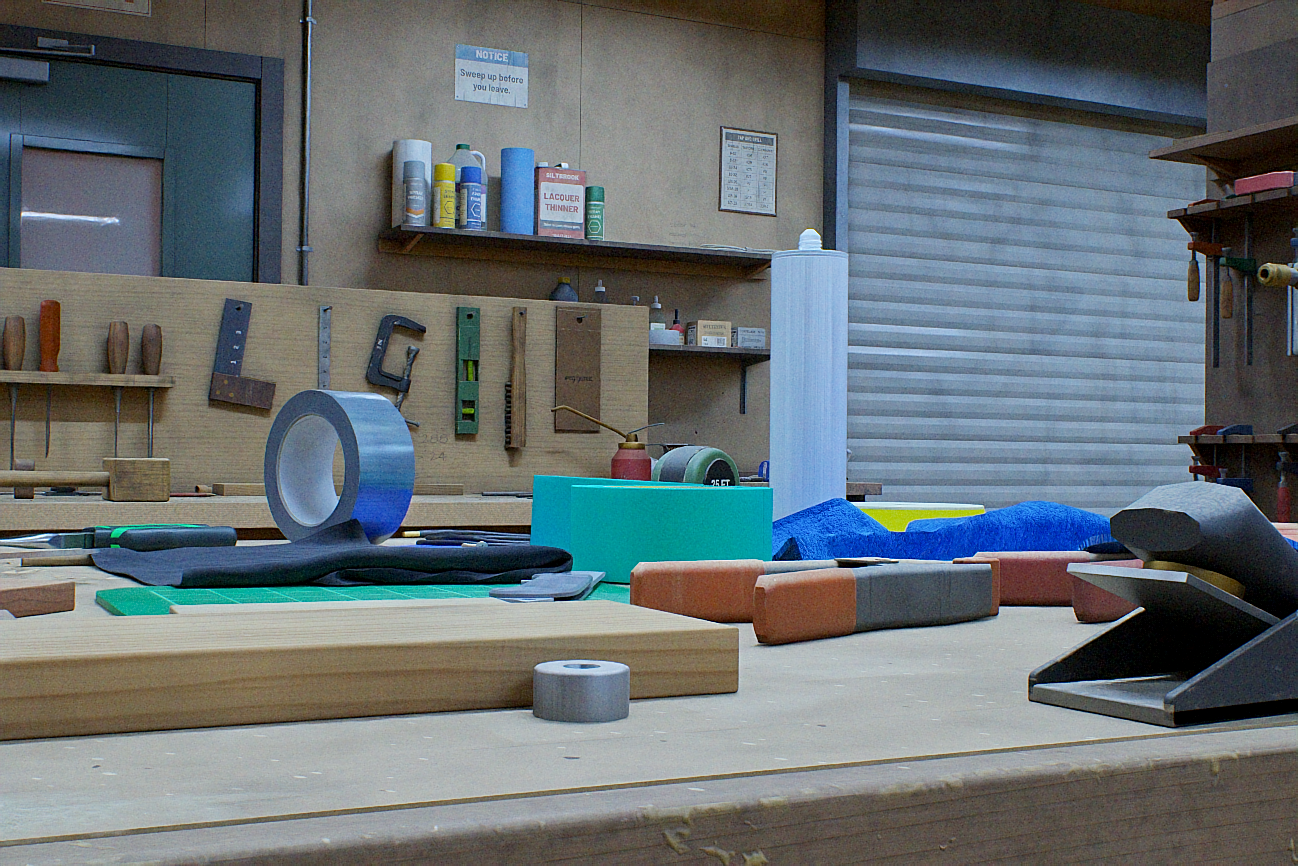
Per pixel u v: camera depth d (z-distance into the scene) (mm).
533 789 307
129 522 2068
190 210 4543
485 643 404
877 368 5564
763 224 5412
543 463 2849
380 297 2714
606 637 419
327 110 4724
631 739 363
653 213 5219
